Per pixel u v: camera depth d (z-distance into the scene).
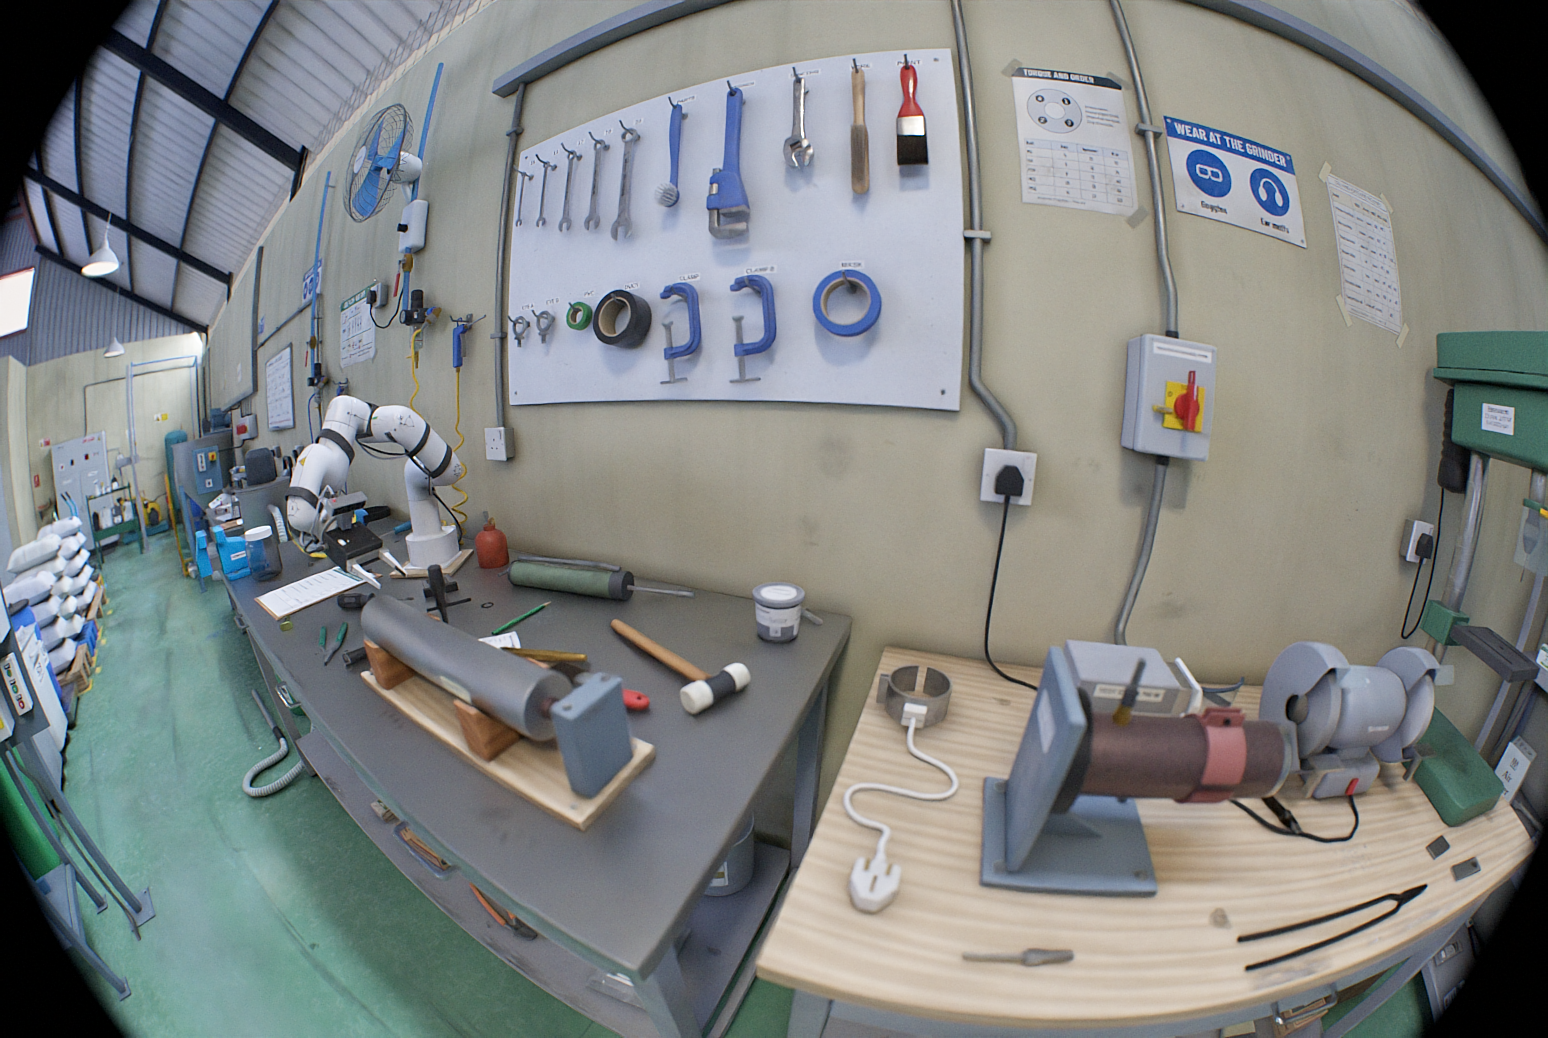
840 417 0.843
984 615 0.831
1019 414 0.730
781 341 0.827
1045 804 0.356
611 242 0.897
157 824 0.531
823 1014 0.383
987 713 0.680
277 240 1.783
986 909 0.356
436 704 0.539
